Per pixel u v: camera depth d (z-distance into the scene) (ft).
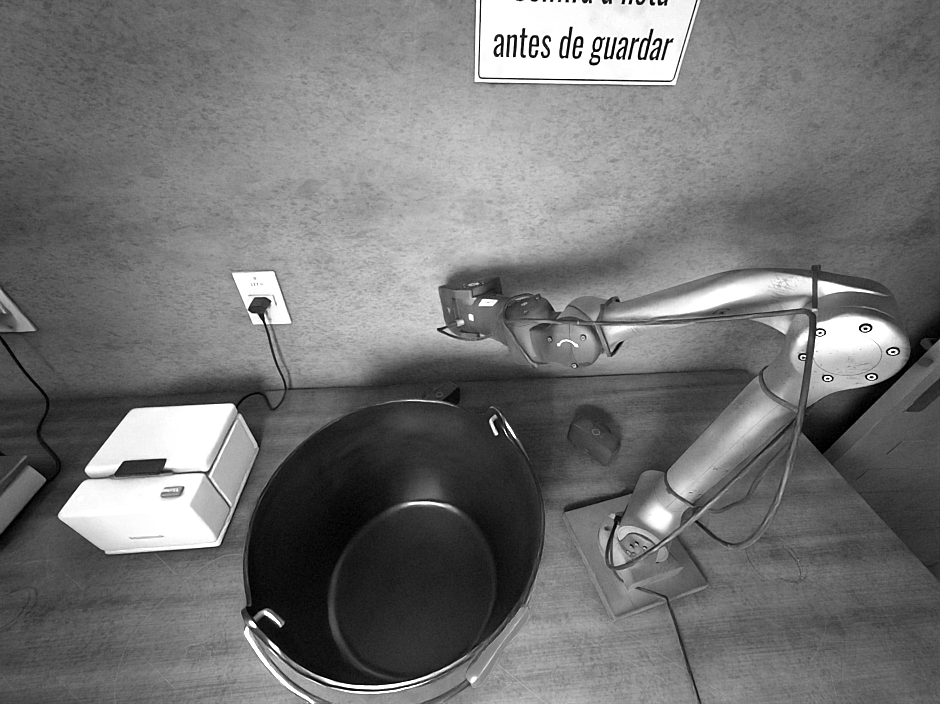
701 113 2.005
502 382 3.053
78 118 1.797
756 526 2.209
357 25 1.671
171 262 2.267
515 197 2.196
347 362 2.864
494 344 2.875
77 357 2.633
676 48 1.812
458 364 2.972
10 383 2.724
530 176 2.130
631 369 3.171
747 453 1.329
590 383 3.067
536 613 1.856
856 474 3.300
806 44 1.856
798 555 2.093
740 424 1.273
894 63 1.939
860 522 2.243
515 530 1.746
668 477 1.613
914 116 2.107
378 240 2.288
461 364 2.975
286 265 2.339
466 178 2.108
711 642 1.786
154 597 1.874
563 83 1.861
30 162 1.892
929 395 2.666
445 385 2.763
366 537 2.094
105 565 1.979
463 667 1.695
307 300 2.504
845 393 3.619
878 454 3.117
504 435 1.754
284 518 1.599
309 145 1.944
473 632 1.778
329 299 2.513
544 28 1.723
